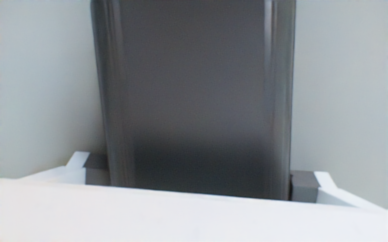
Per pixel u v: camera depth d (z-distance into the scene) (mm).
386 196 206
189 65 152
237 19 146
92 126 194
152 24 147
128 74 153
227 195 169
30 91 189
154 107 157
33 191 136
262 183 167
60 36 181
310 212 139
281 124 161
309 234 128
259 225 130
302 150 198
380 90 189
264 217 134
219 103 156
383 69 186
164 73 153
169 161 164
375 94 189
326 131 195
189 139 161
